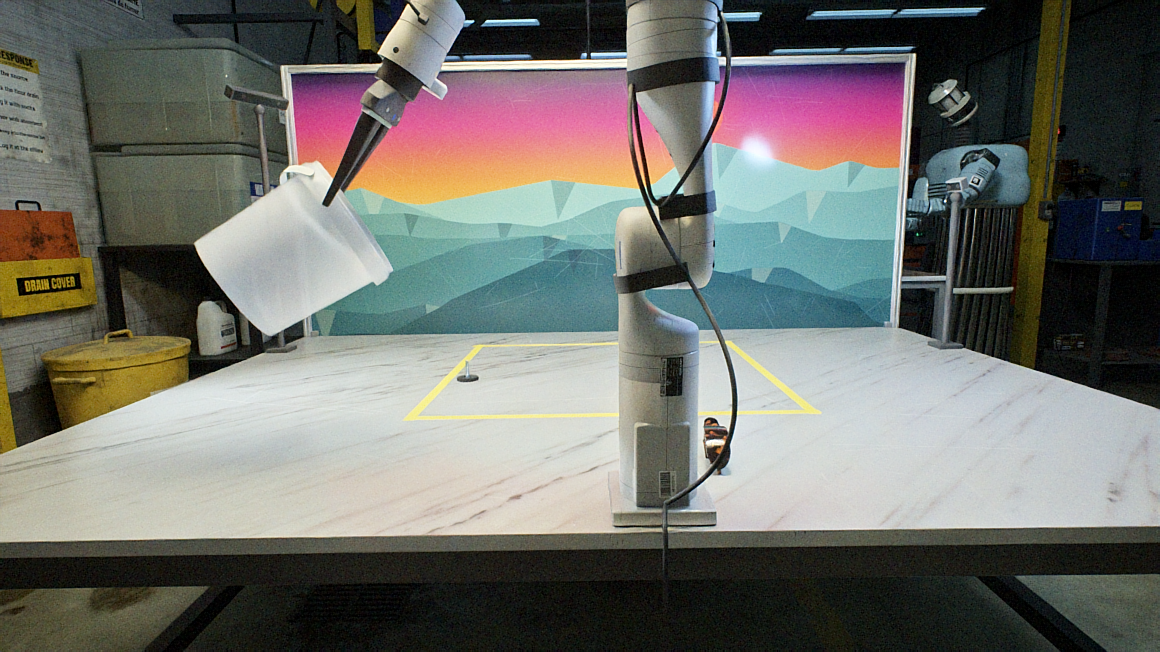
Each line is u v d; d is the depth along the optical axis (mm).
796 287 1917
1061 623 1233
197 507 735
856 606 1654
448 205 1883
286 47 4662
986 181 2683
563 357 1558
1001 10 9181
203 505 740
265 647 1531
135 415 1117
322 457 891
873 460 844
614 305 1928
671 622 1600
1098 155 7493
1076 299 4128
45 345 2549
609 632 1564
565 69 1820
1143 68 6830
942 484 763
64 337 2642
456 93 1832
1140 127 6927
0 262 2309
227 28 3892
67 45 2683
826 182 1867
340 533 665
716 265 1907
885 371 1353
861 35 10268
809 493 744
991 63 9419
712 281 1915
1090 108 7601
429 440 956
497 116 1842
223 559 674
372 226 1893
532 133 1849
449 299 1927
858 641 1516
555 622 1608
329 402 1180
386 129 834
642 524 668
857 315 1929
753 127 1843
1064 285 4114
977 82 9758
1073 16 7845
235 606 1702
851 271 1908
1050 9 3719
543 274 1914
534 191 1875
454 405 1145
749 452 882
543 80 1825
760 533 656
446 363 1511
